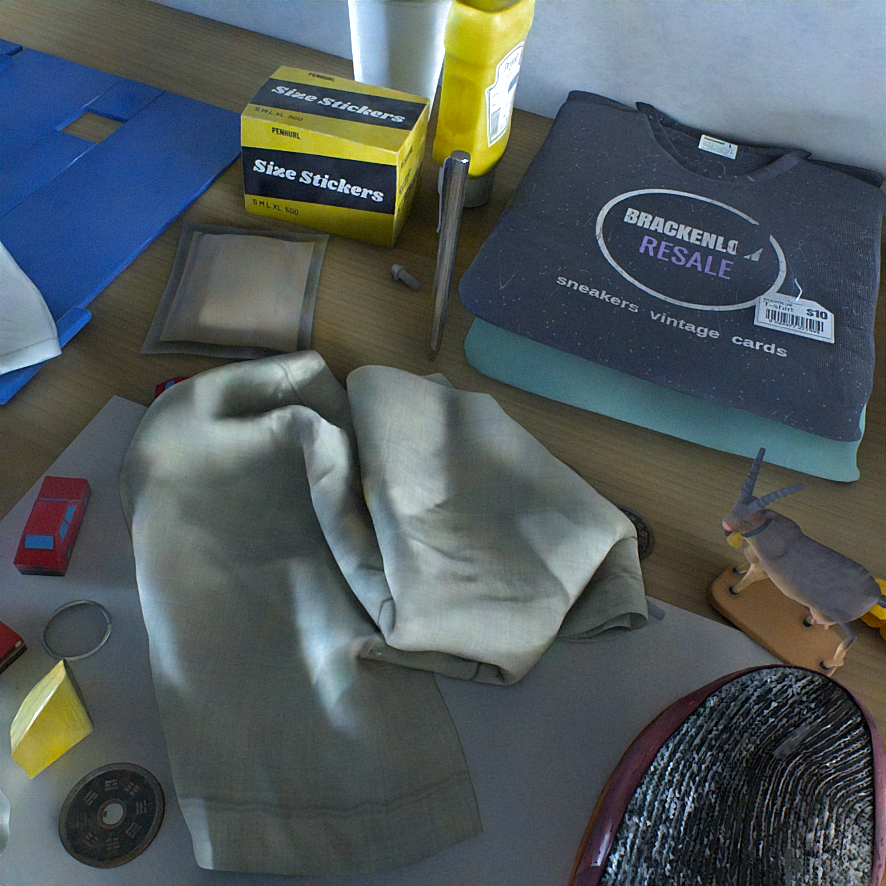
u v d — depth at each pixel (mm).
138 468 413
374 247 575
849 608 366
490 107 549
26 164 585
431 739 354
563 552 394
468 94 539
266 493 427
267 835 319
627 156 606
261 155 547
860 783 324
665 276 521
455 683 375
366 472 415
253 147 544
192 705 339
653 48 650
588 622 391
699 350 479
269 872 312
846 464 465
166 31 740
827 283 529
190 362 488
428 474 432
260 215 585
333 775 339
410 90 639
